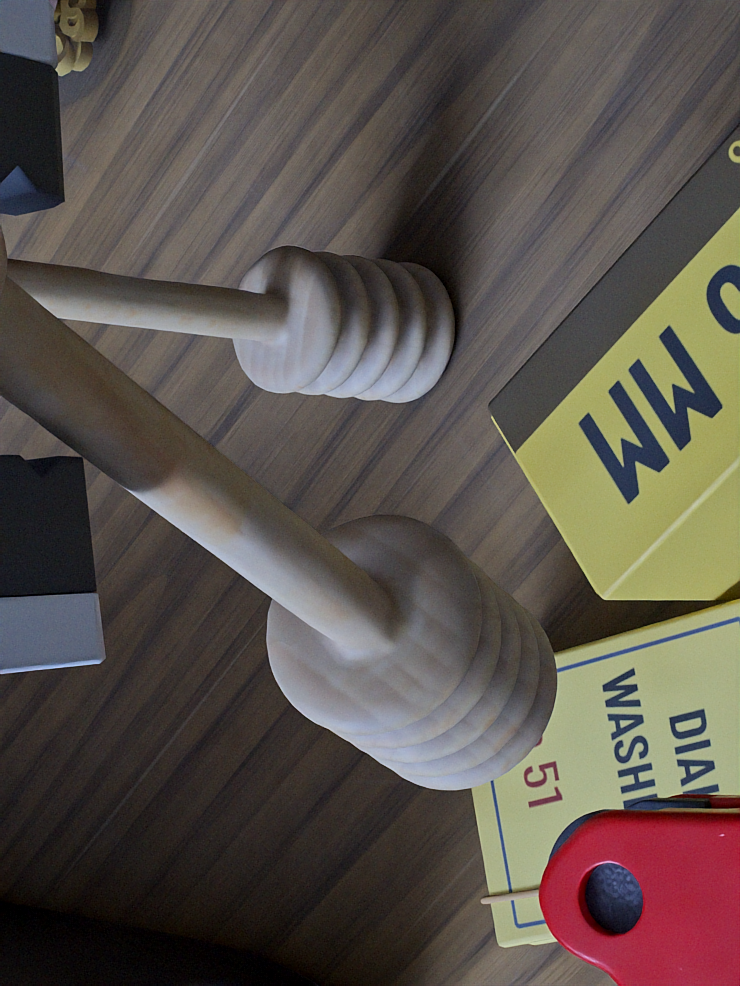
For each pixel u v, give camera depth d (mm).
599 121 330
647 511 278
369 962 356
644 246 279
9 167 166
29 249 420
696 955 211
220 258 385
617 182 327
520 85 340
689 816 212
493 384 342
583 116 332
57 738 410
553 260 335
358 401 361
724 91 315
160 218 395
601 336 283
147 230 398
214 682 382
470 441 345
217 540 189
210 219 387
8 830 419
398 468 355
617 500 281
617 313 282
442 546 219
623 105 327
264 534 193
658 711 300
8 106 167
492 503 342
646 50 324
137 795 395
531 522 336
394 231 357
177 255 392
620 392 281
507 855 317
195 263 389
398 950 352
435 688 215
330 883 362
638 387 279
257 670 375
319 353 331
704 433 272
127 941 370
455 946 344
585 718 308
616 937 215
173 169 393
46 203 174
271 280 337
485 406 343
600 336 283
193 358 388
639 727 302
